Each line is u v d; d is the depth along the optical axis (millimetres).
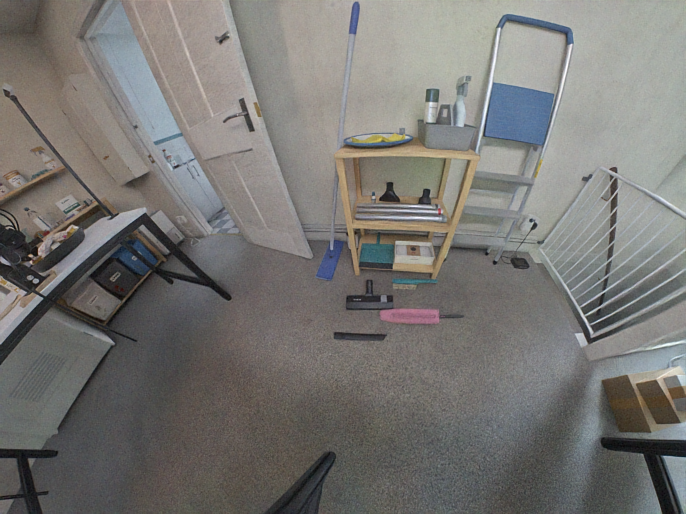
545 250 1097
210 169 947
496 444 443
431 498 357
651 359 412
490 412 533
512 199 836
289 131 831
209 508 306
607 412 369
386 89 632
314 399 655
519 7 282
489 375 640
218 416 578
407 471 436
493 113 567
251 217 1193
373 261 1088
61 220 576
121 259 1036
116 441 386
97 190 902
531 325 759
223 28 331
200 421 550
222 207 2262
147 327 912
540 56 377
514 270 1038
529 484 310
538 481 307
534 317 786
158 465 374
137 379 644
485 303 903
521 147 673
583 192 671
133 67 844
